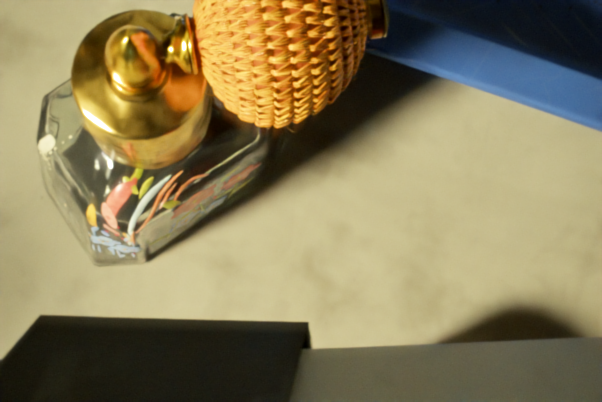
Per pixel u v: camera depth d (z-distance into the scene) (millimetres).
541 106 323
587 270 344
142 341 54
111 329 55
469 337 339
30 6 353
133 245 310
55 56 350
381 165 348
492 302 342
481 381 51
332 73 242
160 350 52
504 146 351
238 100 244
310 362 53
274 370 50
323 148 348
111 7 354
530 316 341
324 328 338
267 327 55
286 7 229
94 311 337
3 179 343
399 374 52
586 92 323
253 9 228
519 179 349
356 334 338
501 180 349
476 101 353
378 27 250
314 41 234
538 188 349
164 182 289
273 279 340
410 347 54
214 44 239
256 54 231
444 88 353
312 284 341
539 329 341
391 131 350
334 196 346
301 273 341
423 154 349
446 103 352
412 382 51
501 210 347
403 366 53
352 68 247
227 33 233
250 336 54
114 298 337
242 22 230
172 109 261
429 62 323
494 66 324
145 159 277
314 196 345
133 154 273
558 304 342
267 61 233
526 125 352
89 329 55
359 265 342
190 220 325
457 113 352
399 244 344
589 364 52
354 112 351
